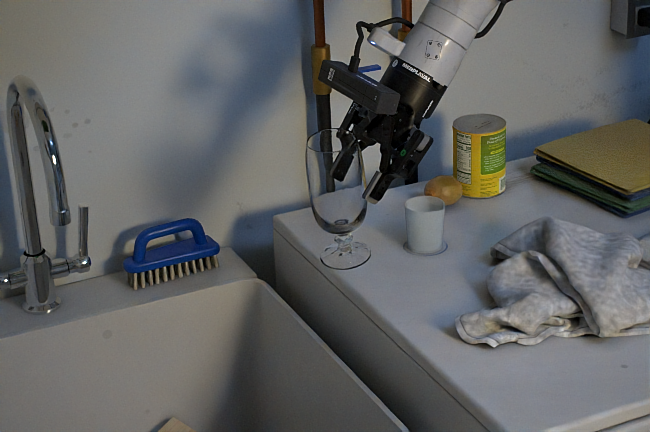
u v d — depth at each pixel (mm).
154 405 2011
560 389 1558
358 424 1757
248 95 2042
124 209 2025
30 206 1888
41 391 1930
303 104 2086
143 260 1990
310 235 1943
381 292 1783
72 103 1933
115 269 2054
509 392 1557
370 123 1722
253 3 1992
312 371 1870
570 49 2255
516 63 2221
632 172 1972
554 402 1534
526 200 2018
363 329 1786
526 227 1809
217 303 2003
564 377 1580
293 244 1953
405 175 1680
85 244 1949
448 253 1875
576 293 1670
